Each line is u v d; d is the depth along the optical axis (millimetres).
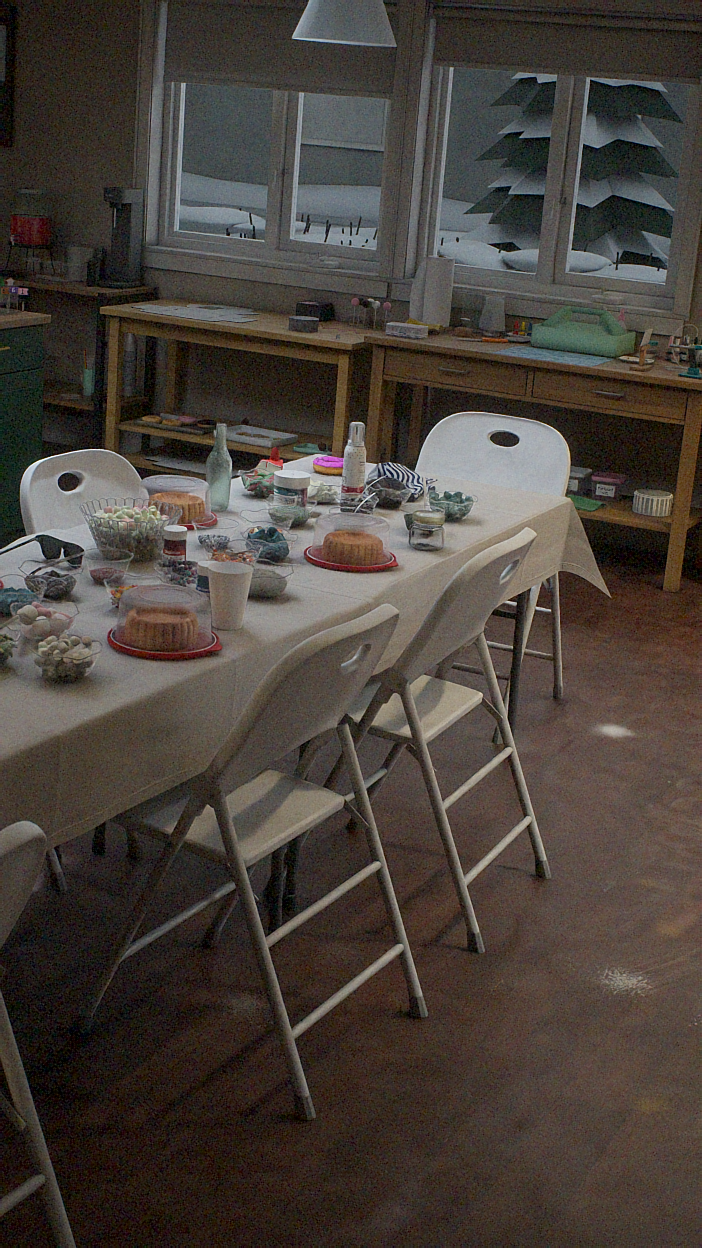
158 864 3166
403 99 7409
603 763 4952
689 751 5099
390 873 4148
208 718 3158
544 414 7458
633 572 7030
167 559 3650
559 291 7419
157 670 3096
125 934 3239
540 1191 2980
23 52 8204
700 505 7244
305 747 3838
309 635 3425
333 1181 2963
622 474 7196
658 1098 3290
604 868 4268
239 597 3334
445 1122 3159
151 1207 2857
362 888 4058
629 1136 3161
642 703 5481
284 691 3021
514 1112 3207
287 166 7882
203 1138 3054
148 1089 3188
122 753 2934
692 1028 3552
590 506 6959
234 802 3376
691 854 4389
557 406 7424
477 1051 3403
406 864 4203
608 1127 3183
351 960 3719
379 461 7260
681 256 7043
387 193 7541
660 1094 3304
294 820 3318
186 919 3476
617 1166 3068
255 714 3002
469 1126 3152
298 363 7924
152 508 3819
